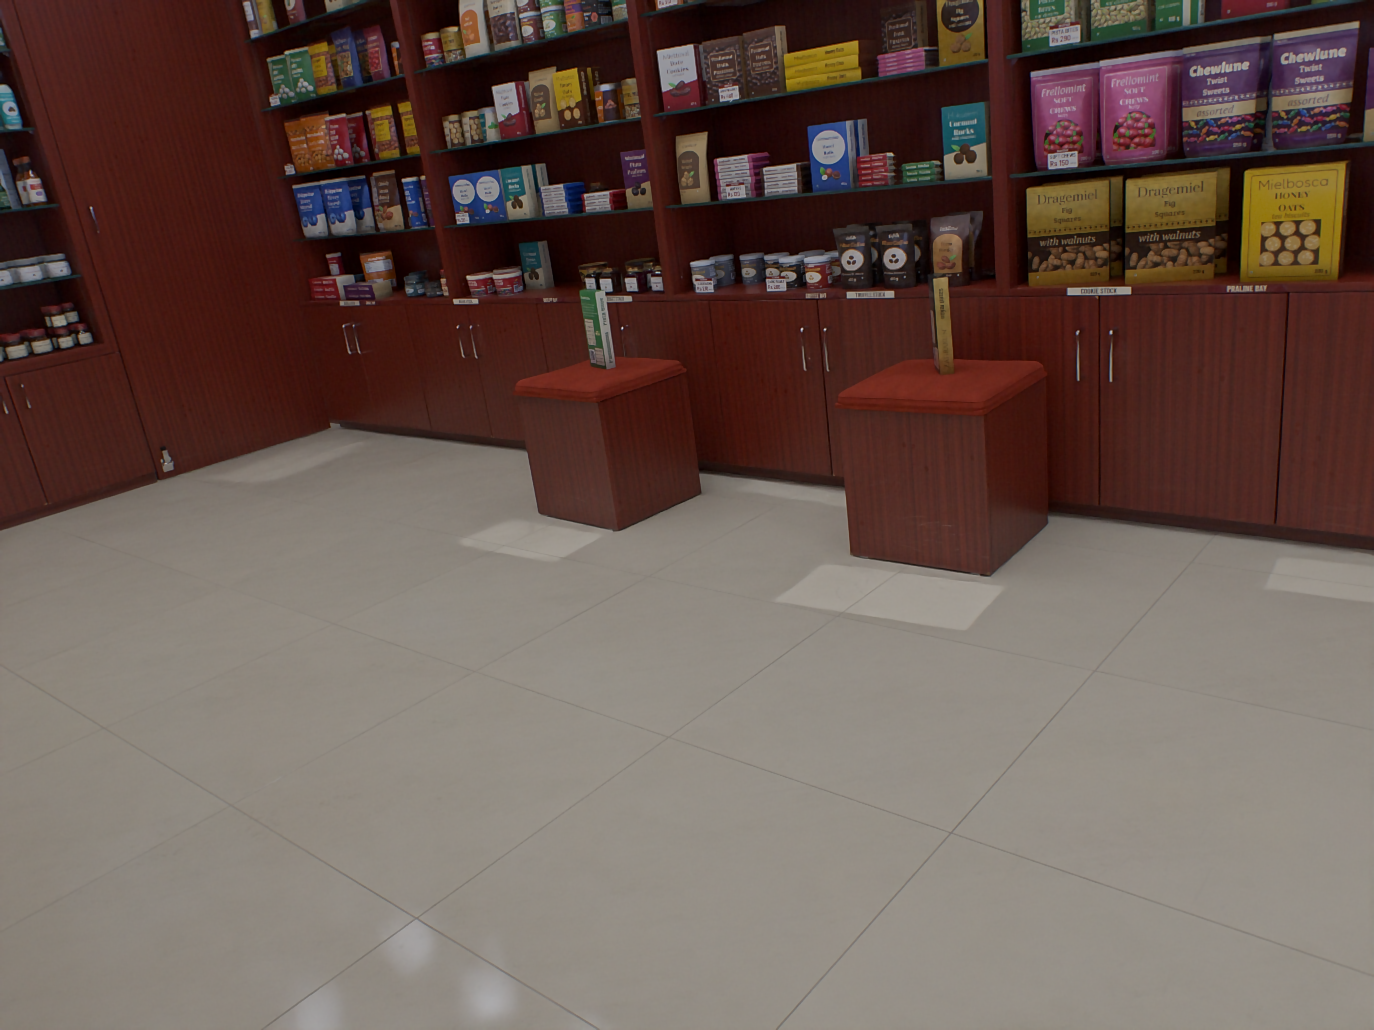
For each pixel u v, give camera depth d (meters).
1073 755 1.909
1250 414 2.568
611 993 1.510
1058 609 2.458
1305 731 1.886
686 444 3.522
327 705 2.478
